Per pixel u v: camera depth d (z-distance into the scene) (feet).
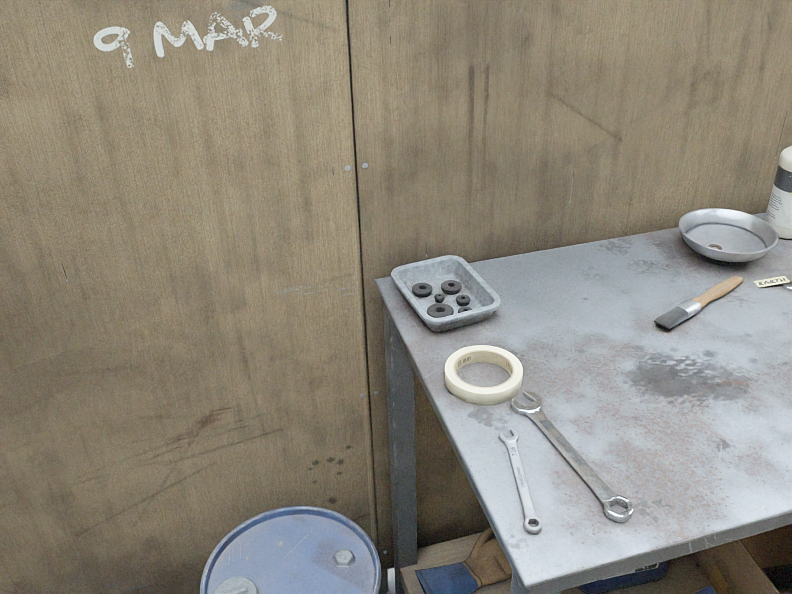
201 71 3.339
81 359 3.908
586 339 3.596
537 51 3.728
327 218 3.883
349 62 3.534
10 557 4.453
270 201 3.748
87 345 3.876
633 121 4.089
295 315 4.132
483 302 3.824
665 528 2.666
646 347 3.533
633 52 3.875
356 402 4.570
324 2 3.332
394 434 4.483
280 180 3.706
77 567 4.639
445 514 5.328
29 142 3.289
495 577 4.994
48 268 3.608
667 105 4.096
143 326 3.909
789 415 3.127
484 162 3.967
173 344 4.014
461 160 3.924
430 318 3.599
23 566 4.517
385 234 4.026
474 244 4.216
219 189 3.643
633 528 2.671
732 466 2.901
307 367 4.335
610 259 4.198
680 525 2.675
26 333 3.748
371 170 3.813
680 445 3.002
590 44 3.786
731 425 3.088
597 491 2.784
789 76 4.219
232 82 3.401
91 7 3.085
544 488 2.836
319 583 4.135
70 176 3.414
